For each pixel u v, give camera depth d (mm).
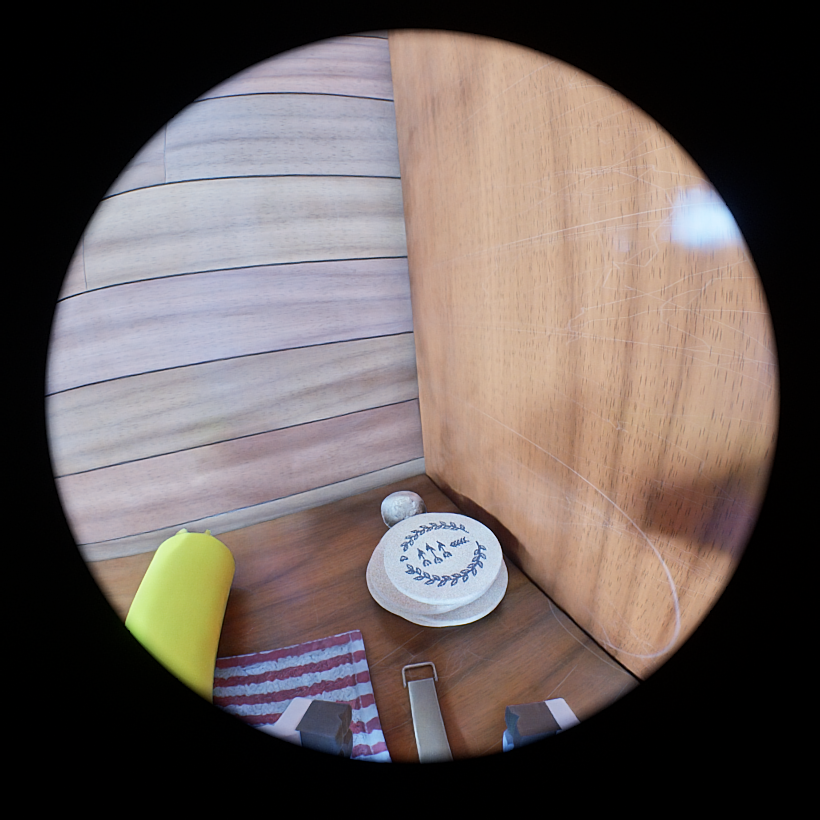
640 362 150
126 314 270
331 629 235
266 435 355
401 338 393
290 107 281
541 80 154
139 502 312
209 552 243
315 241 327
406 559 259
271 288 321
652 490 155
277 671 198
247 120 269
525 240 202
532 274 204
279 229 310
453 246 279
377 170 333
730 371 113
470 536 278
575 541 213
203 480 337
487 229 234
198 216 277
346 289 352
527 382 229
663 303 134
